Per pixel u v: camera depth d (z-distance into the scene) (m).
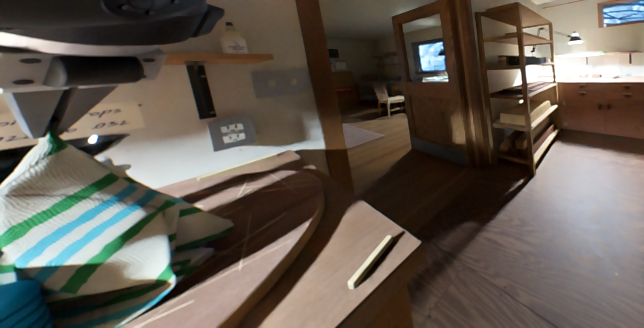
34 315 0.165
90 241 0.181
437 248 0.909
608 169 1.478
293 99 0.642
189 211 0.244
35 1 0.079
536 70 2.756
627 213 1.054
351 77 4.730
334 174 0.715
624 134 1.953
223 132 0.498
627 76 2.274
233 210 0.330
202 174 0.495
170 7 0.121
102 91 0.182
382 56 4.917
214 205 0.346
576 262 0.814
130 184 0.204
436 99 1.716
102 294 0.206
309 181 0.403
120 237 0.190
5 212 0.161
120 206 0.193
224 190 0.389
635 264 0.794
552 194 1.235
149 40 0.156
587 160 1.625
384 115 3.587
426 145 1.880
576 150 1.813
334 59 4.621
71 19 0.090
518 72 2.216
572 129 2.222
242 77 0.555
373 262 0.240
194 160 0.486
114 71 0.158
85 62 0.148
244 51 0.532
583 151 1.786
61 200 0.176
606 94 1.989
